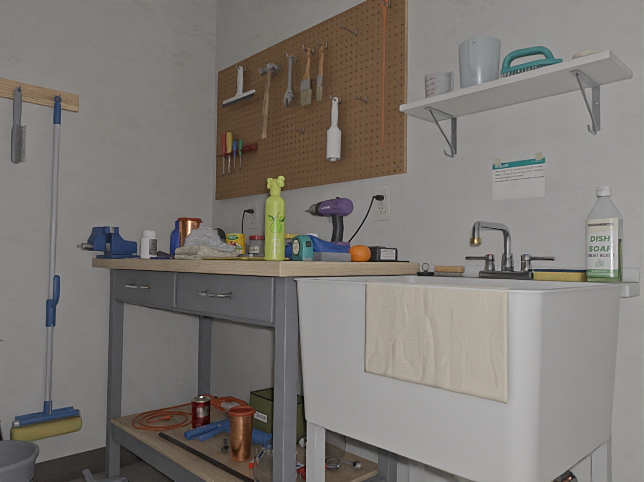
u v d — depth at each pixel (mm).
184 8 2422
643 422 1150
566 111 1295
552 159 1316
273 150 2134
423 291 910
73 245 2058
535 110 1353
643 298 1158
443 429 888
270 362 2140
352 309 1039
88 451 2085
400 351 941
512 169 1392
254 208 2249
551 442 841
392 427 971
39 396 1963
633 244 1176
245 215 2306
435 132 1580
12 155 1862
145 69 2282
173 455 1676
